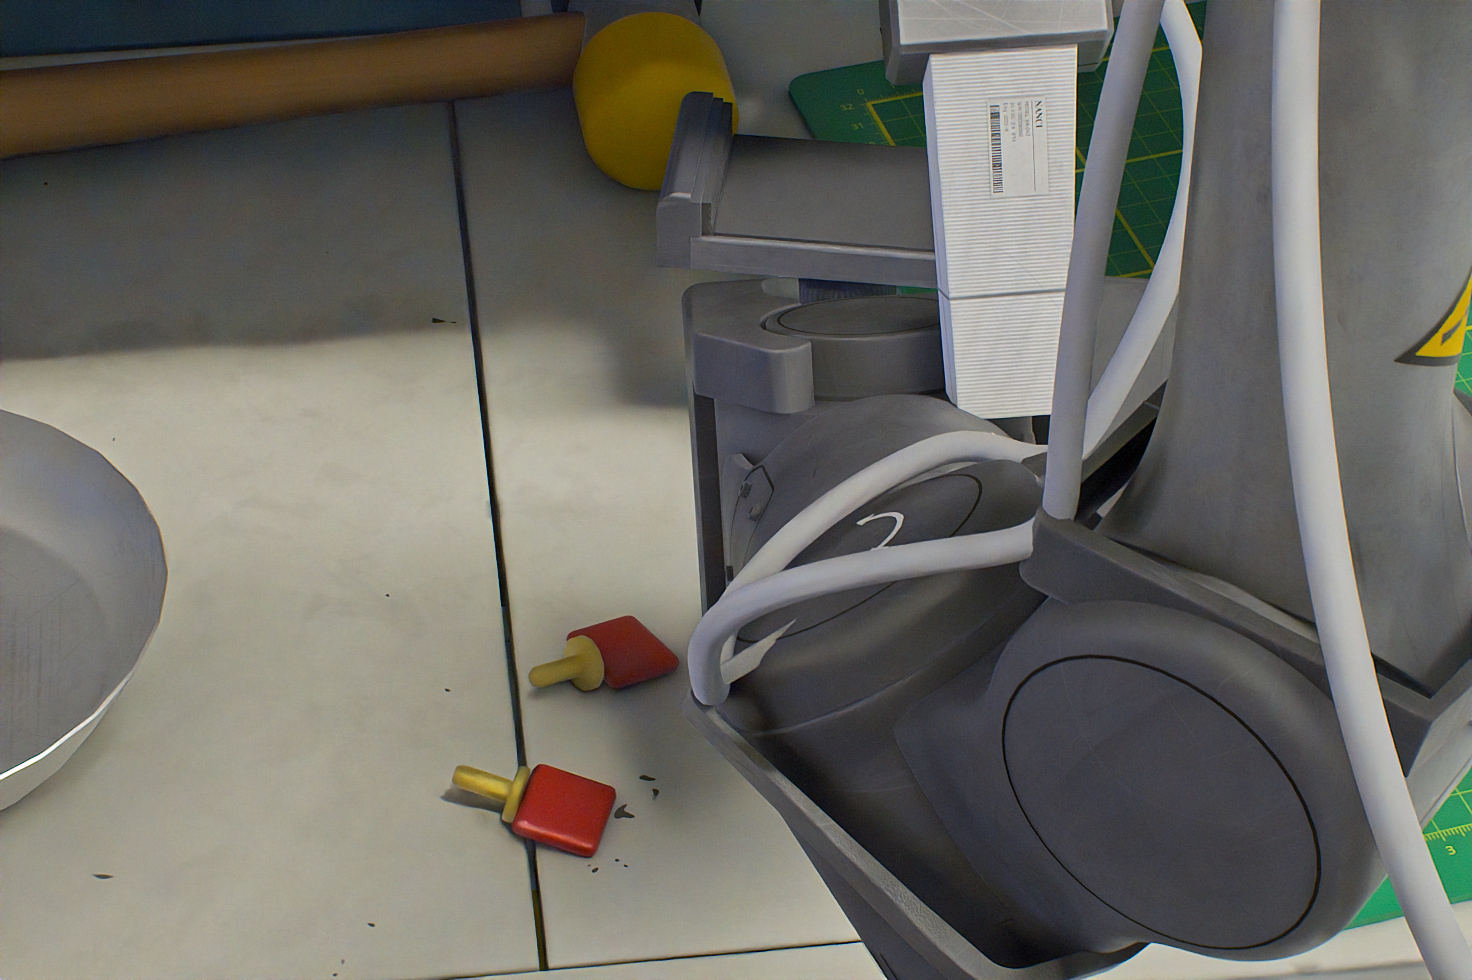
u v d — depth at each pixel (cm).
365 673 91.8
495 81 107.4
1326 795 52.9
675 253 92.1
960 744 57.5
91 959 84.7
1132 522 54.7
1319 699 52.9
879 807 59.8
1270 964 84.8
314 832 87.7
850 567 54.7
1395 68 47.5
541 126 109.2
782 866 87.0
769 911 85.9
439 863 87.0
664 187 91.5
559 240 105.0
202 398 99.7
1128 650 53.5
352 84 106.8
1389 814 40.3
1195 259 51.2
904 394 74.2
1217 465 52.6
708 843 87.5
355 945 85.0
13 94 105.4
